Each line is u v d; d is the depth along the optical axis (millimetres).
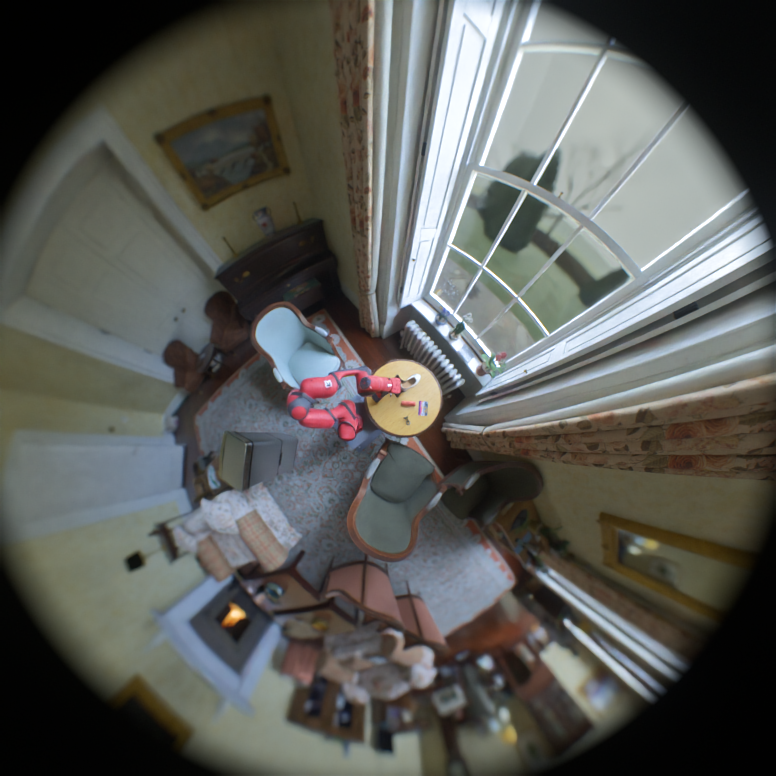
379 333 1863
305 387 625
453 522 1259
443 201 438
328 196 711
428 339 1382
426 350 1483
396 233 651
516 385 699
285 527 1092
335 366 1366
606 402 145
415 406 1091
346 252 1276
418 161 226
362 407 1227
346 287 1956
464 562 1024
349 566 856
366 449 1544
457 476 1068
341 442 1558
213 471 929
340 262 1569
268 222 775
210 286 1084
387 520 784
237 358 1849
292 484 1382
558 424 321
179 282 676
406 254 815
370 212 499
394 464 1113
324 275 1882
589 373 234
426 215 514
